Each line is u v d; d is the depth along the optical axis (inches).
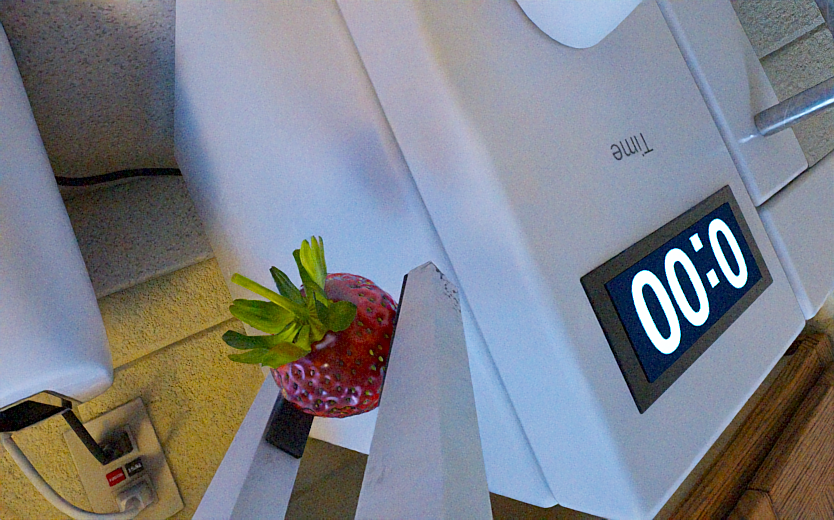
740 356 5.37
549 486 5.09
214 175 13.14
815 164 7.79
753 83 7.30
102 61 12.31
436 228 5.25
